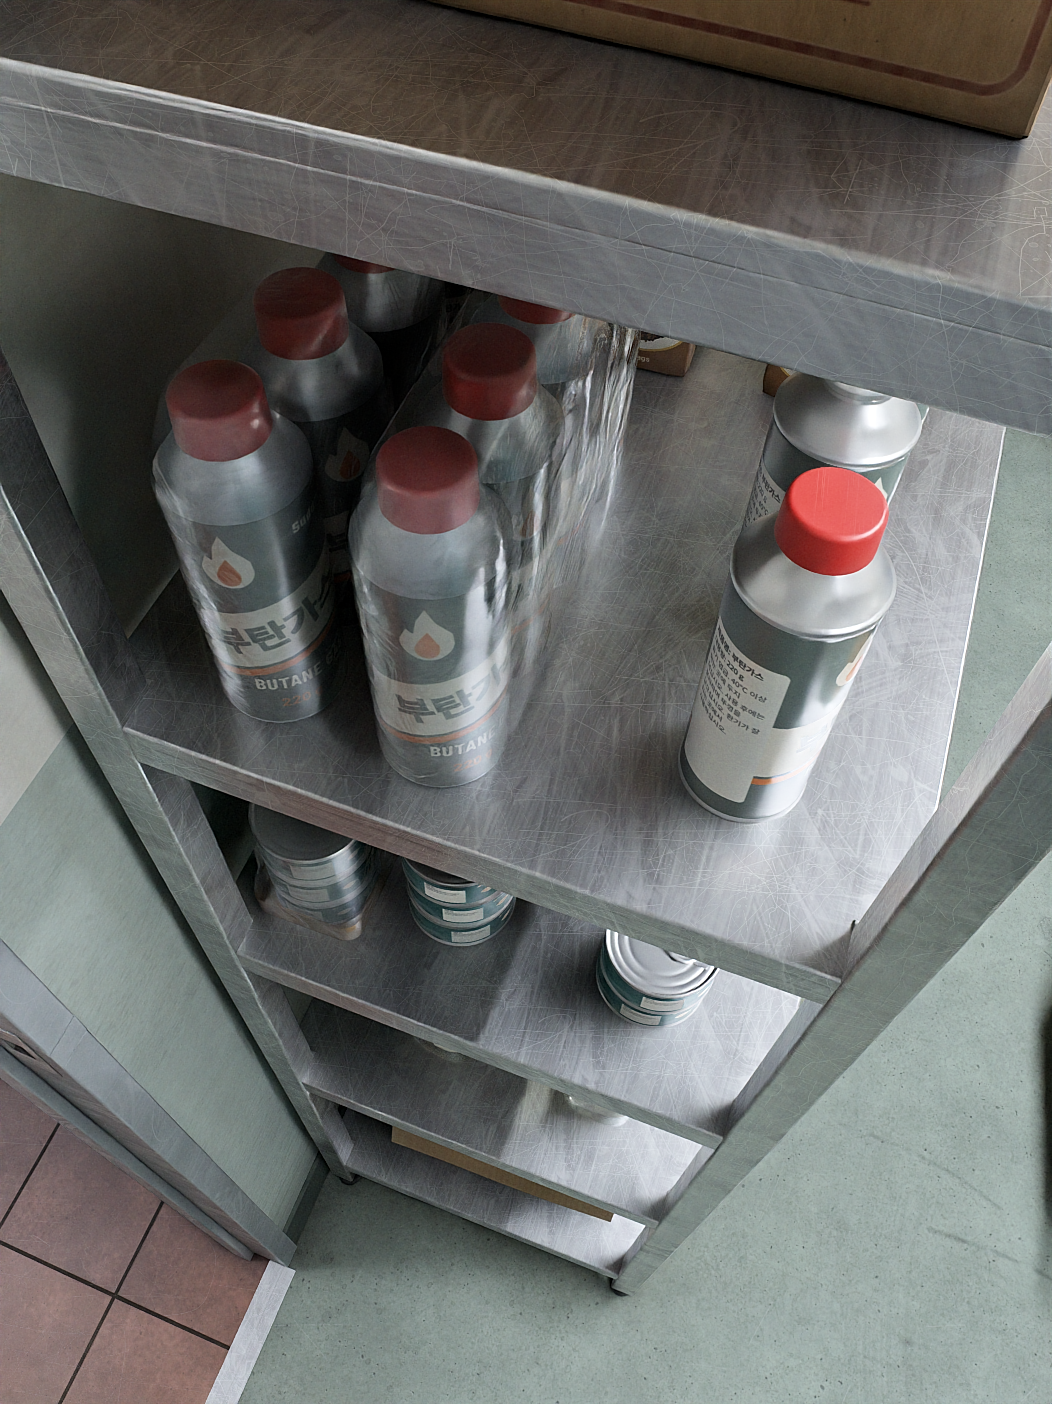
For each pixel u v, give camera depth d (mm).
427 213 271
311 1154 1514
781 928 537
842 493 426
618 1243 1447
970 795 387
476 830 562
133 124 280
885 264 240
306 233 289
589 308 276
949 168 261
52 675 561
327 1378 1477
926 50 261
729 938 533
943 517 693
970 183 258
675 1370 1494
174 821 684
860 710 609
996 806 372
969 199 254
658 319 272
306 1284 1541
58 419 542
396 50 285
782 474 519
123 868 750
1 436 432
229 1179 1164
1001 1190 1634
